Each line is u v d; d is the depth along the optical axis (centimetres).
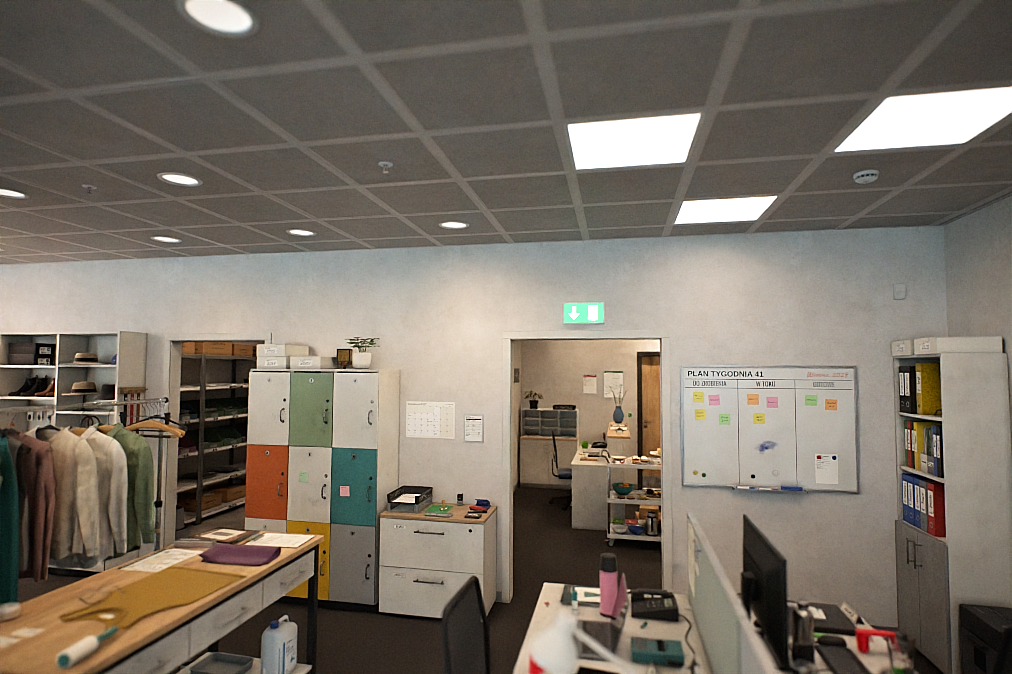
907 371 376.7
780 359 408.4
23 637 192.9
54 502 250.1
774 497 404.5
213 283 510.9
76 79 200.2
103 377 529.2
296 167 286.3
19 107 221.9
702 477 414.0
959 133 241.3
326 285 487.2
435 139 250.3
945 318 387.8
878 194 324.1
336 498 425.9
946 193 321.5
